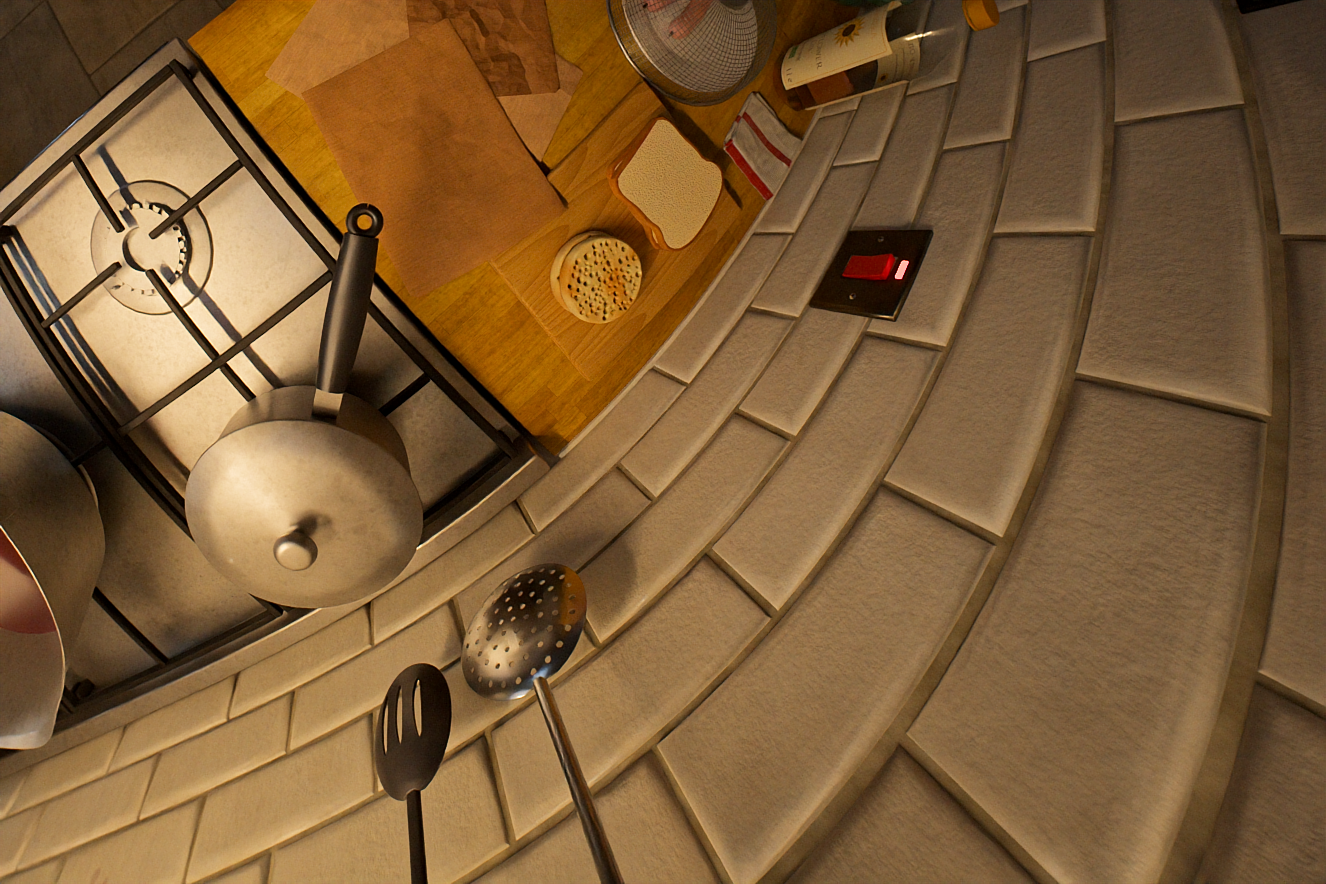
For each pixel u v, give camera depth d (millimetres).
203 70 506
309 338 423
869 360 195
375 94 481
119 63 1435
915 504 108
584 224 430
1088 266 102
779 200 427
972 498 88
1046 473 71
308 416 306
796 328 276
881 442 147
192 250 446
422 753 121
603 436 354
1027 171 163
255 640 278
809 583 118
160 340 418
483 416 398
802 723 69
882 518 115
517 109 477
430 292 428
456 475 379
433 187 455
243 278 439
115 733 231
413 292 425
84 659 281
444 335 415
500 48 495
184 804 145
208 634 308
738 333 331
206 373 376
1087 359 81
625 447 321
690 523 205
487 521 347
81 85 1413
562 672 159
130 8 1489
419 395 406
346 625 296
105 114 485
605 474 311
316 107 476
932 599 73
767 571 139
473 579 284
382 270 434
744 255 413
